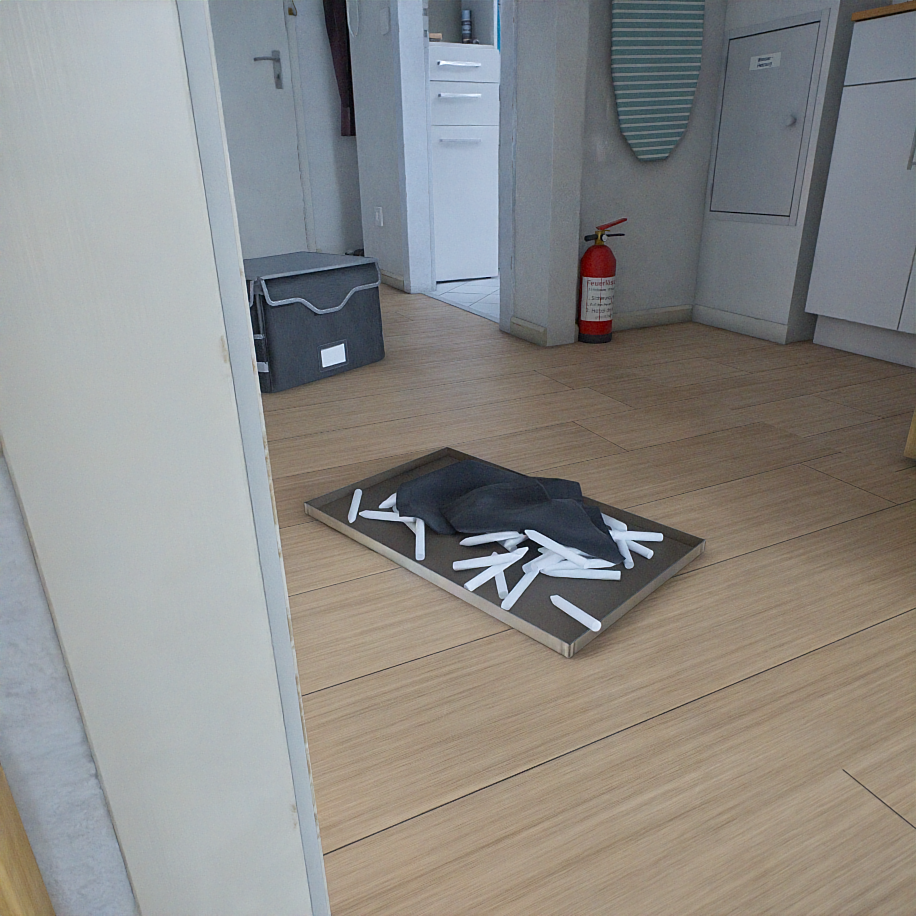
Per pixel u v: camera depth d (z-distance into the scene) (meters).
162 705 0.246
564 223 2.019
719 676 0.763
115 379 0.203
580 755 0.664
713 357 1.991
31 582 0.226
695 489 1.196
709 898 0.534
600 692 0.742
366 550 1.023
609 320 2.150
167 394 0.211
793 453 1.335
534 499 1.106
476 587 0.916
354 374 1.885
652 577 0.942
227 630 0.247
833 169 1.902
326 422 1.536
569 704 0.727
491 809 0.610
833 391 1.685
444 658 0.797
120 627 0.229
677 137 2.127
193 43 0.205
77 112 0.178
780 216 2.057
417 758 0.664
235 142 3.811
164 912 0.278
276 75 3.782
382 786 0.634
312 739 0.688
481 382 1.798
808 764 0.650
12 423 0.195
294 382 1.779
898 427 1.455
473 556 0.999
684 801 0.615
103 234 0.189
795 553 0.997
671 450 1.358
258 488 0.261
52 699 0.242
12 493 0.214
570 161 1.960
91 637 0.226
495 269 3.381
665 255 2.316
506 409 1.599
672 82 2.056
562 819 0.600
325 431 1.484
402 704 0.730
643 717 0.708
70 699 0.245
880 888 0.539
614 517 1.101
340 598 0.911
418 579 0.950
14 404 0.194
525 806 0.612
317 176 4.082
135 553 0.223
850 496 1.162
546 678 0.764
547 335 2.125
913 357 1.861
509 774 0.645
